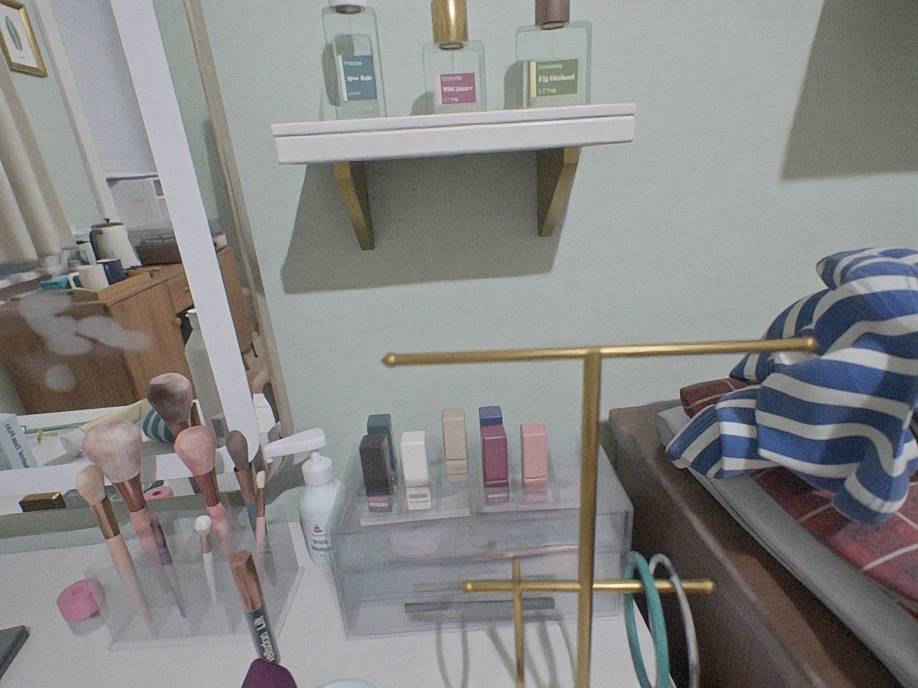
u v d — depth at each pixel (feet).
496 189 1.578
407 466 1.239
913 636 0.830
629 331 1.796
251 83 1.414
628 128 1.162
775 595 1.015
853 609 0.909
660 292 1.753
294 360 1.721
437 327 1.725
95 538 1.906
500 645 1.341
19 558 1.773
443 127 1.130
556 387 1.851
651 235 1.677
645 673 0.864
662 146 1.577
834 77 1.549
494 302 1.711
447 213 1.591
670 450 1.204
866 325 0.847
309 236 1.578
